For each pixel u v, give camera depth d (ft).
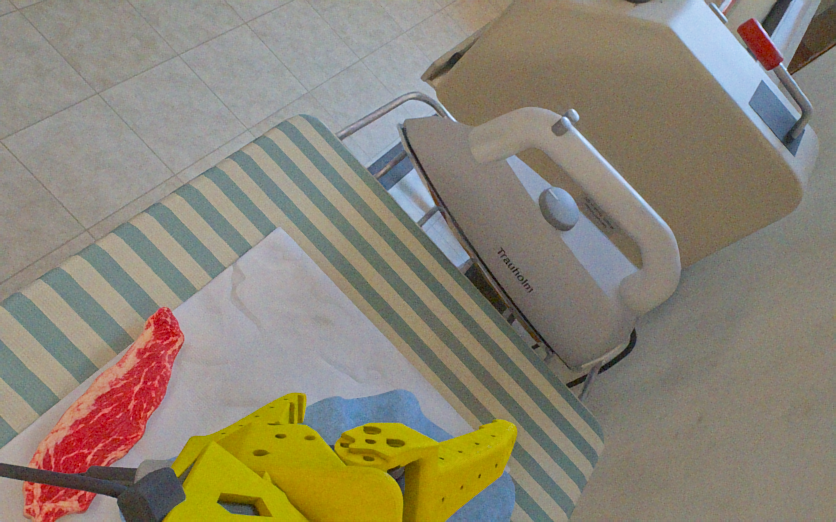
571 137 1.942
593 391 3.453
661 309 3.650
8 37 4.812
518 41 2.893
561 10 2.732
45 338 1.421
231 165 1.821
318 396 1.671
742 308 2.998
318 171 1.962
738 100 2.624
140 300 1.553
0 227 4.286
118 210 4.722
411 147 2.233
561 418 2.063
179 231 1.669
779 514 1.896
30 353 1.395
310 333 1.729
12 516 1.263
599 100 2.854
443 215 2.205
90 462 1.333
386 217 2.024
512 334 2.096
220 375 1.568
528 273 2.112
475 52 3.022
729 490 2.124
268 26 6.111
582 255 2.098
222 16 5.885
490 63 3.014
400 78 6.732
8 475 0.487
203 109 5.408
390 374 1.802
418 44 7.079
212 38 5.735
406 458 0.668
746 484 2.089
